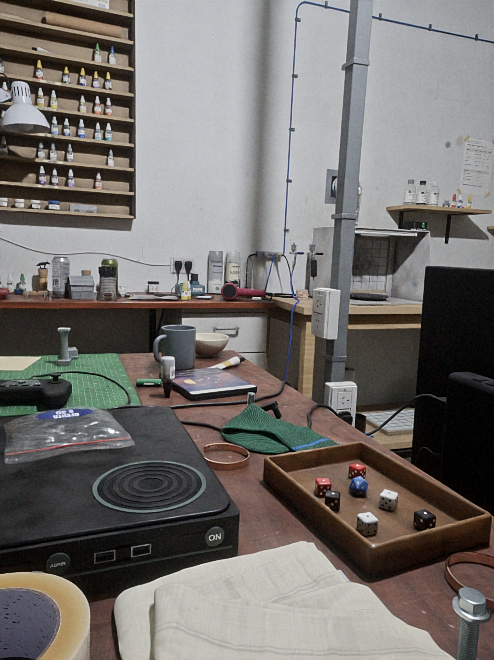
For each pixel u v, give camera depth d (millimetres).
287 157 2485
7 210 2047
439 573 449
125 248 2290
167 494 456
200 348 1251
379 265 2534
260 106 2399
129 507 431
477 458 764
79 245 2222
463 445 790
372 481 606
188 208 2359
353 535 452
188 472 500
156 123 2251
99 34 2067
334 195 2612
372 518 491
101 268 1940
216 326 2090
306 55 2436
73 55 2096
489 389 739
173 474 496
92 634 364
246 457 674
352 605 378
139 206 2282
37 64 2016
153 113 2240
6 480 473
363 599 386
